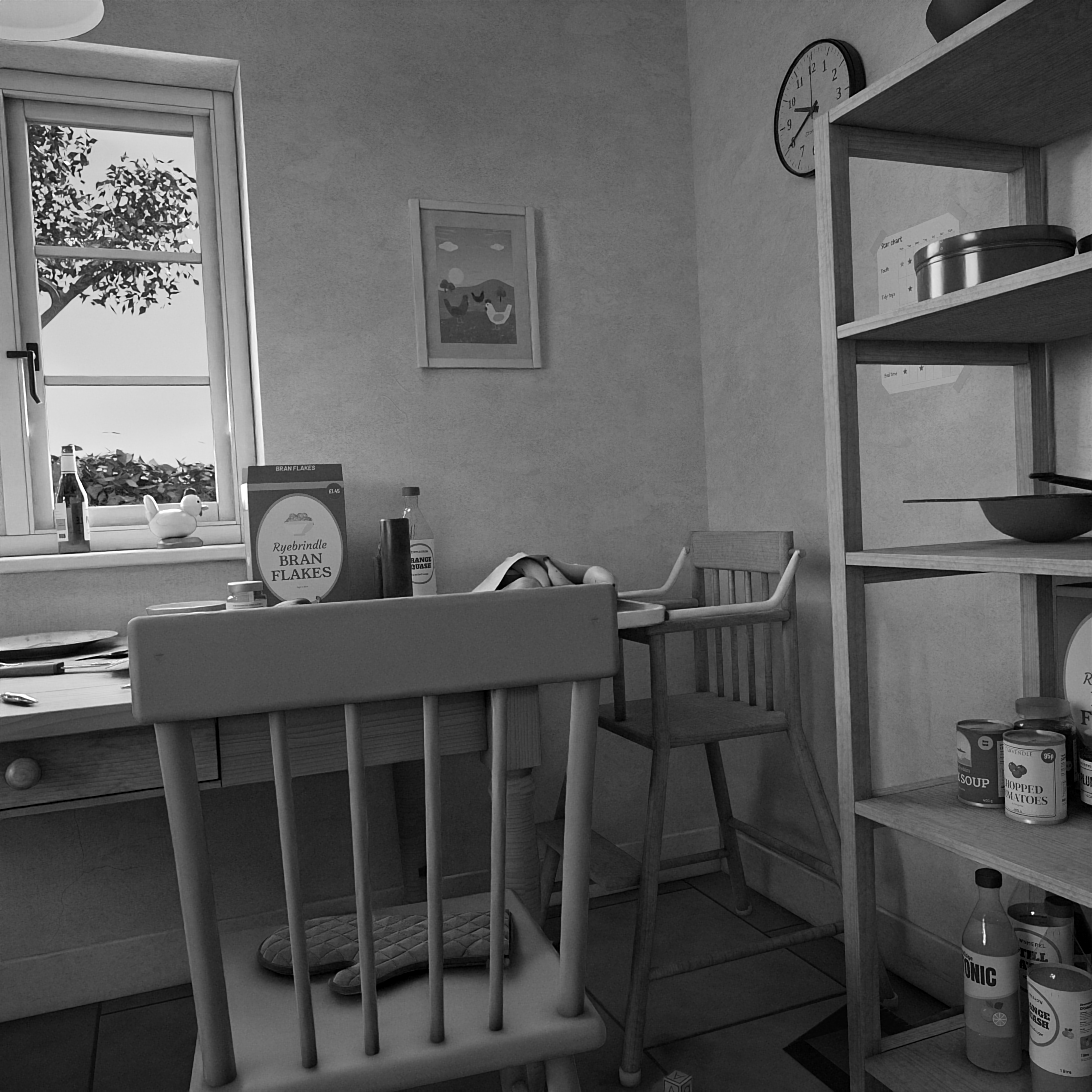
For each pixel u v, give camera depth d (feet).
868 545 6.532
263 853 7.084
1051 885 3.657
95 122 7.129
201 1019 2.928
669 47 8.155
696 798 8.406
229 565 6.954
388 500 7.365
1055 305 4.006
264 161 6.983
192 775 2.795
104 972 6.662
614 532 8.064
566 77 7.821
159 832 6.821
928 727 6.124
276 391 7.048
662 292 8.180
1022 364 5.083
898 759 6.394
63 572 6.564
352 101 7.202
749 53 7.421
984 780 4.490
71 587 6.584
